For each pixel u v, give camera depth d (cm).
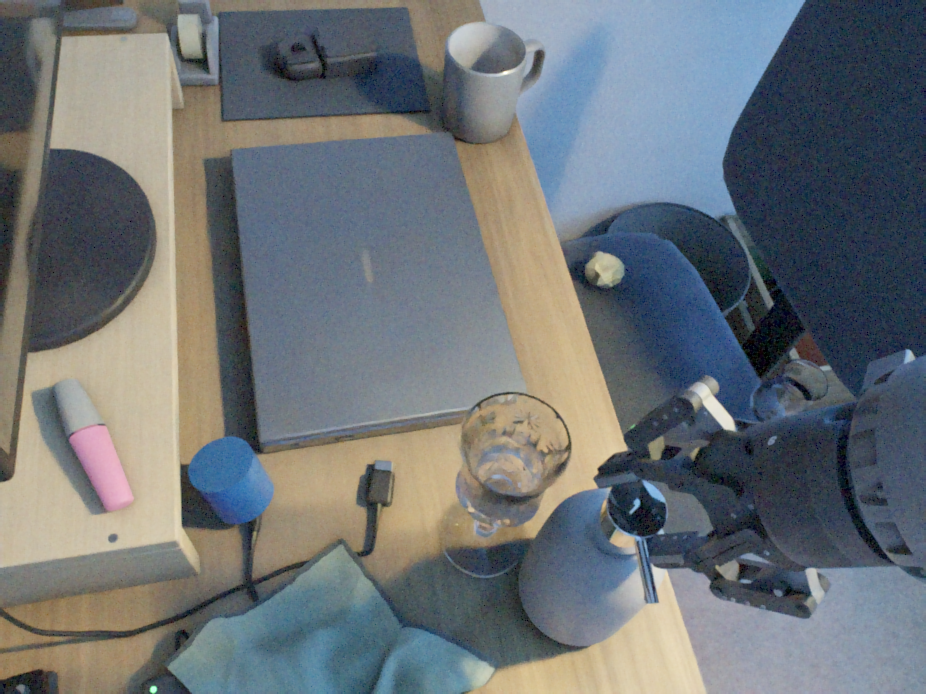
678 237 155.3
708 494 42.0
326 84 90.1
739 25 119.4
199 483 59.2
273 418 65.2
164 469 56.1
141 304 63.0
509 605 62.0
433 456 68.0
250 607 59.5
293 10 96.2
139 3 94.5
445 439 68.9
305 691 52.8
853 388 88.6
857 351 86.9
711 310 109.7
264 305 70.9
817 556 36.7
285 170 79.4
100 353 60.4
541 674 59.6
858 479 32.7
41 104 55.8
